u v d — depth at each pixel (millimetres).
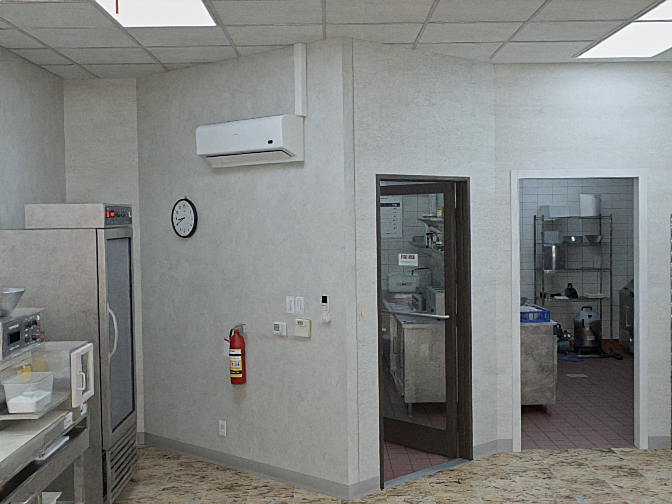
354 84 5576
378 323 5757
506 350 6665
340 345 5601
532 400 7873
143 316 7041
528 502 5508
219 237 6367
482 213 6516
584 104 6601
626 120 6609
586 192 11482
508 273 6643
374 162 5714
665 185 6630
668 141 6618
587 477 6010
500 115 6598
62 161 6931
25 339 3834
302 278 5809
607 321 11549
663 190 6632
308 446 5831
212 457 6512
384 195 6939
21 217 5988
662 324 6670
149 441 7045
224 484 5978
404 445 6870
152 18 4903
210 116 6383
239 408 6289
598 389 8996
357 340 5634
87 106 6991
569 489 5755
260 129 5721
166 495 5759
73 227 5122
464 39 5667
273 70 5920
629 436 7091
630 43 5844
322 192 5656
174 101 6662
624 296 11136
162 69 6624
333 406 5663
